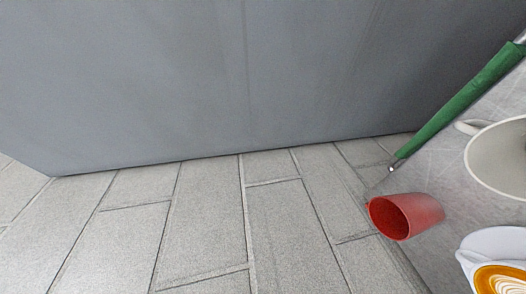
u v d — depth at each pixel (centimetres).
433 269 26.4
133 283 27.4
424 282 29.2
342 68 36.1
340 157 53.5
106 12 21.2
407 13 29.8
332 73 36.6
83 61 24.7
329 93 40.9
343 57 34.1
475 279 17.1
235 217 37.1
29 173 43.4
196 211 37.7
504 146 15.3
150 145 41.0
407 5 28.8
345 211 39.3
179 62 28.1
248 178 45.6
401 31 32.3
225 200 40.2
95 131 34.4
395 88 44.5
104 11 21.1
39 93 26.4
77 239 32.0
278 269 30.0
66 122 31.4
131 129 36.1
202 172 46.5
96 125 33.4
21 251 29.7
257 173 47.0
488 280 16.1
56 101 28.0
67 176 43.3
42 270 27.8
